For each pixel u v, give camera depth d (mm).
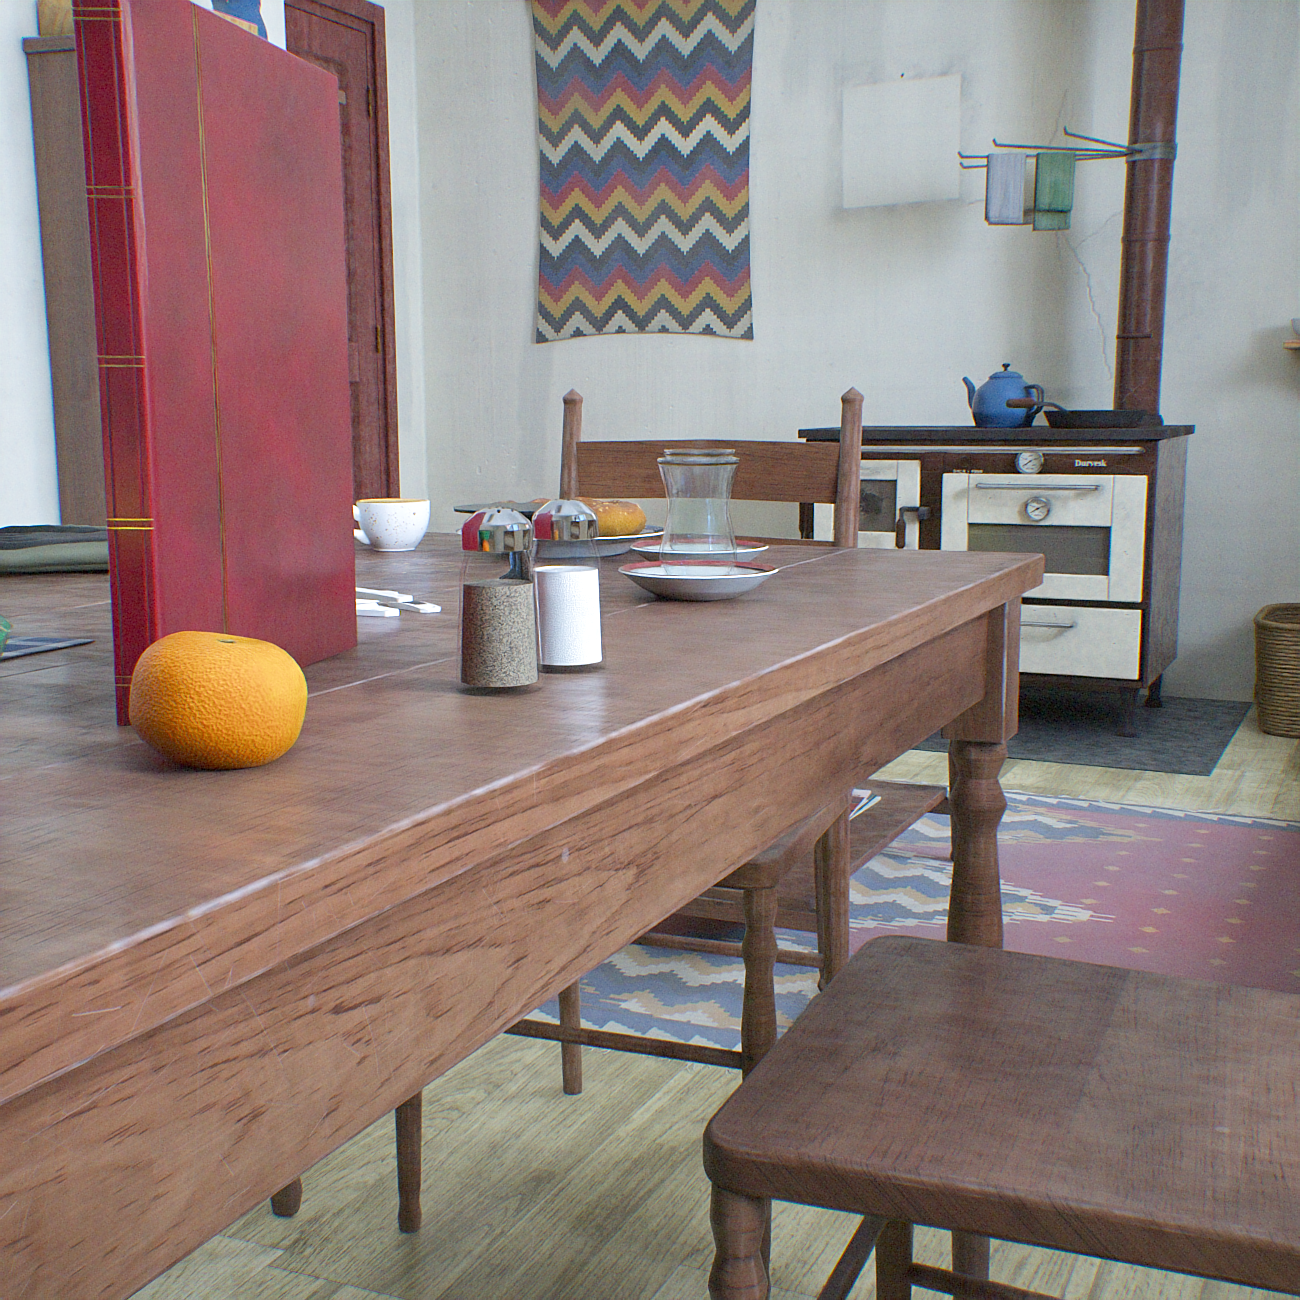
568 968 738
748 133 5296
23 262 3543
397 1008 613
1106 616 4327
